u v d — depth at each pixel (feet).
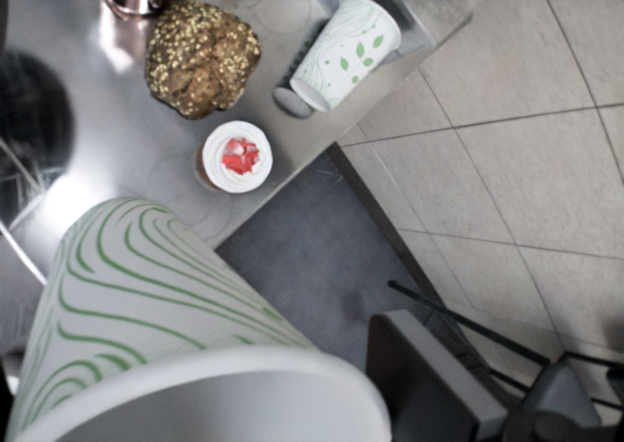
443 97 2.514
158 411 0.427
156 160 1.337
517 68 1.949
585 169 2.012
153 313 0.231
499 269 3.310
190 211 1.389
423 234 3.919
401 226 4.157
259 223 4.068
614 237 2.123
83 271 0.305
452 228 3.462
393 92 2.852
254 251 4.060
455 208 3.234
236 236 3.984
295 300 4.253
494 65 2.050
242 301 0.275
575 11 1.499
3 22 0.557
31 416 0.179
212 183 1.414
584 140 1.904
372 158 3.689
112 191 1.286
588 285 2.553
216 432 0.402
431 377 0.215
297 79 1.438
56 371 0.200
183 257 0.323
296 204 4.212
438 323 5.029
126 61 1.279
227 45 1.290
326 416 0.329
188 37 1.229
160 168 1.343
